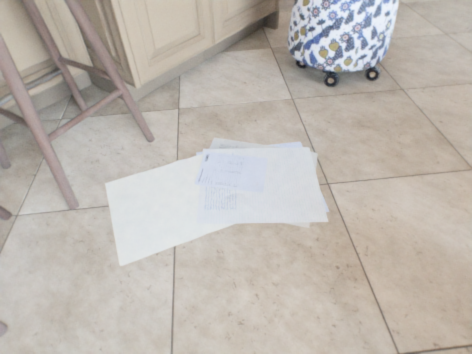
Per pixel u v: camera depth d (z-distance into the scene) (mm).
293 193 934
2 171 1046
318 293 729
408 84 1321
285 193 935
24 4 879
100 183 992
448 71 1382
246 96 1301
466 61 1437
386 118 1168
